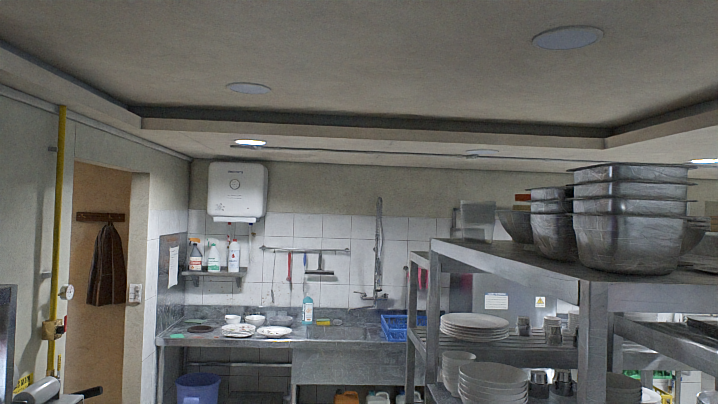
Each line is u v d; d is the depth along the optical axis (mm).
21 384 1960
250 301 4261
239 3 1355
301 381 3585
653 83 1997
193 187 4252
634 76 1909
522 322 2271
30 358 2015
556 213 1002
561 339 2112
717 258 1285
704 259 1232
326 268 4306
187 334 3696
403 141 2828
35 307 2037
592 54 1671
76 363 3395
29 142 1955
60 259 2216
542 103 2416
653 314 2219
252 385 4249
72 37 1686
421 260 2104
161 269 3595
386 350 3626
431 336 1827
